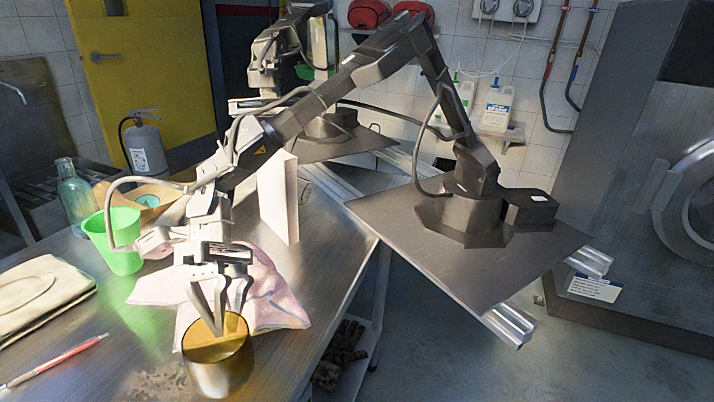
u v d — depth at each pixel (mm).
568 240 671
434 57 495
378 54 464
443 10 2054
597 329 1631
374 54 479
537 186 2315
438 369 1405
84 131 2280
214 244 417
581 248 660
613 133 1370
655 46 1156
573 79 1893
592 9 1744
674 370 1440
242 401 405
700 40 1017
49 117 2034
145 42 2251
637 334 1568
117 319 497
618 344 1556
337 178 874
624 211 1330
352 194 817
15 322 444
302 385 447
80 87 2193
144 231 685
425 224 678
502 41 2015
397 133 2511
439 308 1706
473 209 637
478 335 1570
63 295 495
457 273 567
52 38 1979
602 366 1449
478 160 602
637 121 1186
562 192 1894
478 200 629
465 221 650
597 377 1401
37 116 1973
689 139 1149
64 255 612
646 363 1468
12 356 431
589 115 1718
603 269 621
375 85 2412
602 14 1787
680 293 1388
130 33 2140
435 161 2329
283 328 504
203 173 452
